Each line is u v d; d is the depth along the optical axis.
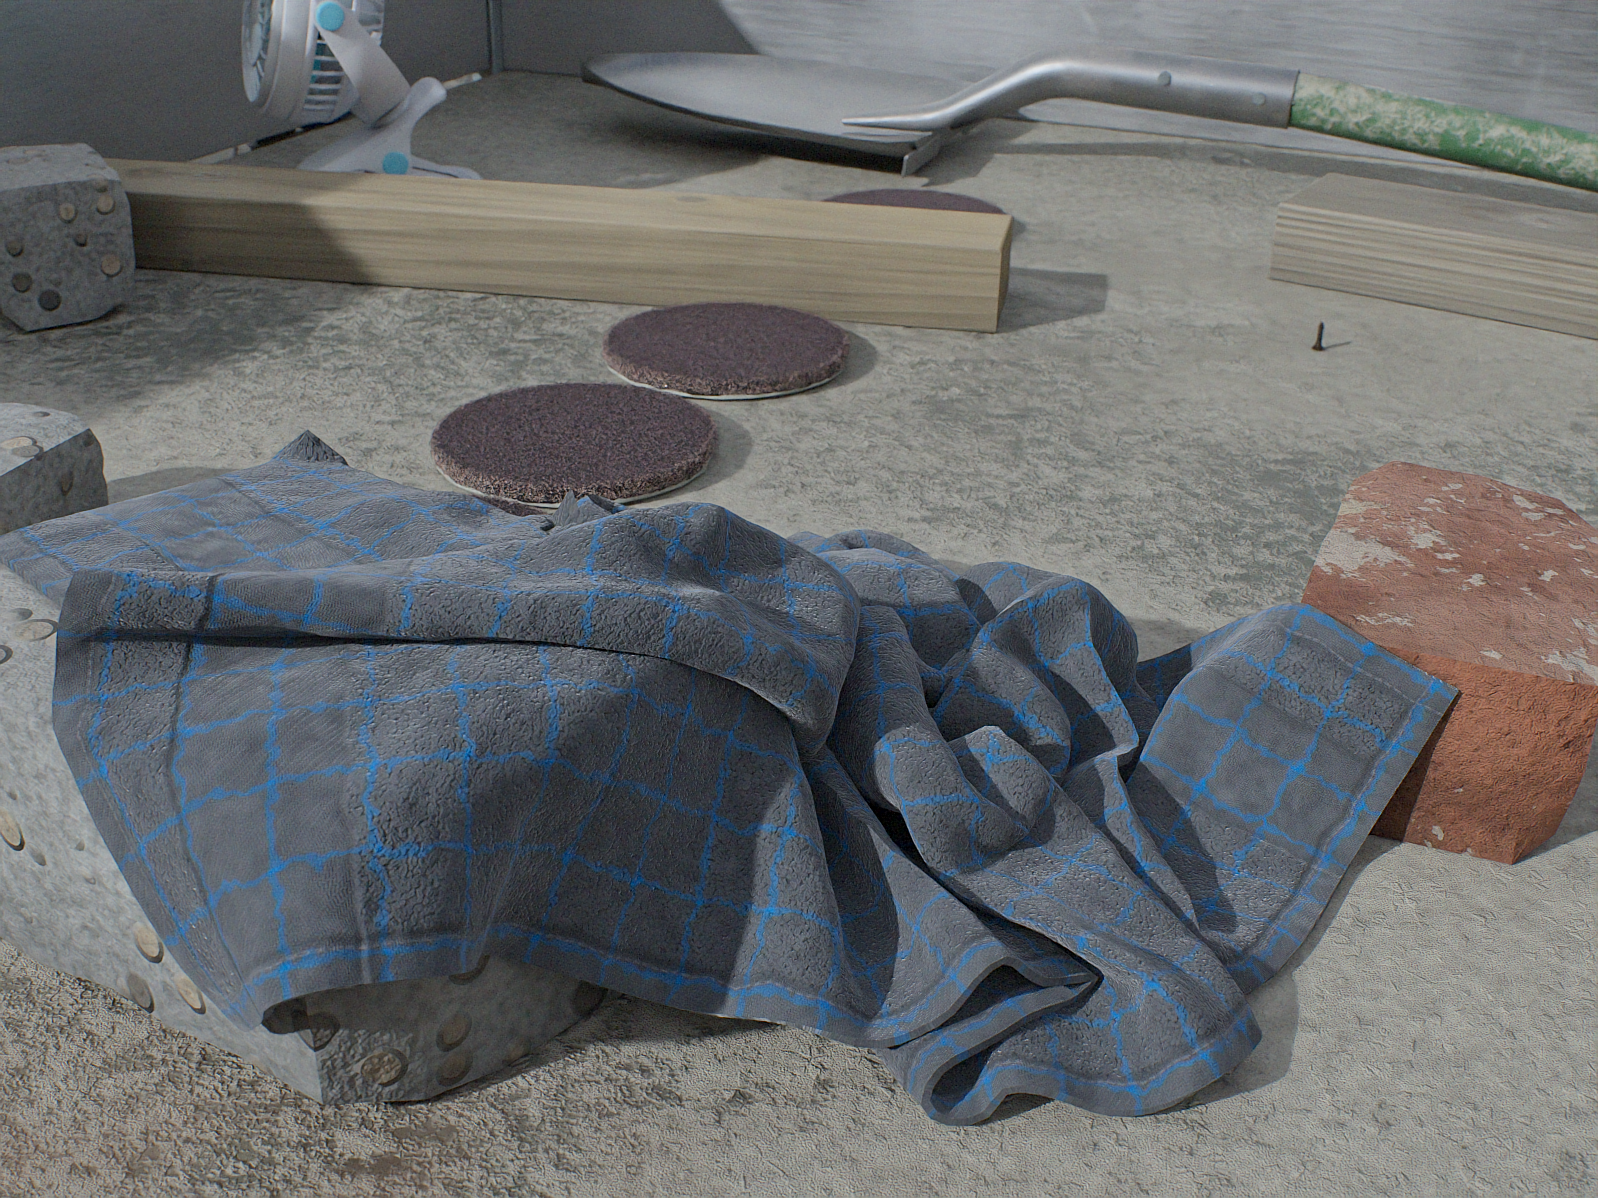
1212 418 0.819
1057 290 1.000
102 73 1.142
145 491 0.721
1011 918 0.430
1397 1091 0.414
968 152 1.320
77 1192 0.378
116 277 0.919
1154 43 1.363
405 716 0.382
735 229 0.929
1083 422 0.811
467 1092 0.409
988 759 0.468
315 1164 0.387
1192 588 0.657
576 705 0.395
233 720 0.379
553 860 0.401
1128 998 0.422
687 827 0.427
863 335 0.920
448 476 0.729
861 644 0.489
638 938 0.418
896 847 0.450
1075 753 0.525
